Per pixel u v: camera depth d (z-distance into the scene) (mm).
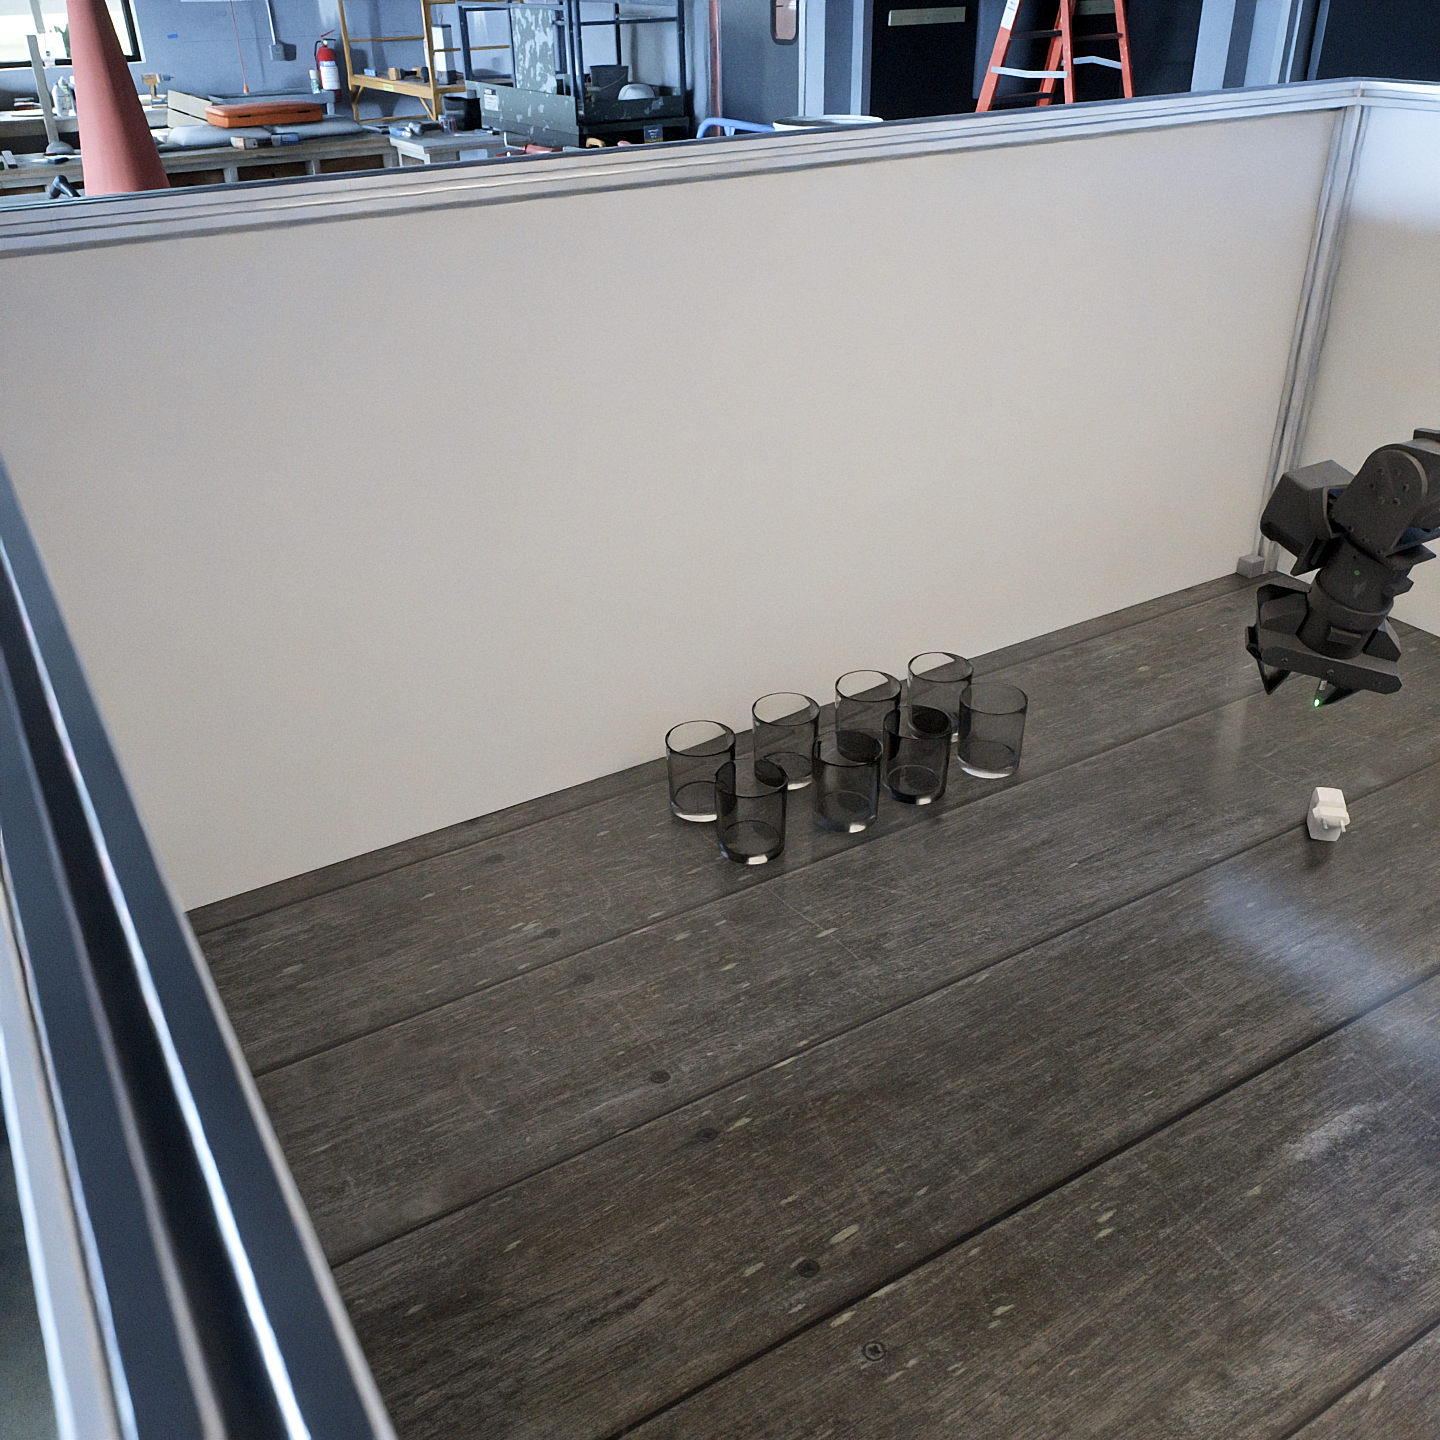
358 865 1457
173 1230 205
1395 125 1735
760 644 1643
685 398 1442
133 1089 231
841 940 1330
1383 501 994
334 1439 169
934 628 1789
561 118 7811
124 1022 246
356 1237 1033
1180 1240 1015
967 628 1822
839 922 1355
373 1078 1179
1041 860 1439
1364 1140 1096
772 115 7488
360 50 10649
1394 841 1456
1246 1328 950
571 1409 908
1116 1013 1232
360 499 1301
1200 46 5212
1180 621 1937
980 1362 931
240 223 1115
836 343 1513
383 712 1413
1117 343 1741
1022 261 1602
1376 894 1377
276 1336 182
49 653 363
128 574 1218
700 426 1466
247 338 1185
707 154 1305
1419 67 5210
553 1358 941
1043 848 1458
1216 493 1976
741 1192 1063
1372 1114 1120
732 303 1422
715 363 1443
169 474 1200
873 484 1629
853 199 1445
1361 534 1019
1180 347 1805
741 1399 911
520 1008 1254
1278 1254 1003
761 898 1392
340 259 1198
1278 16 4904
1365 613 1059
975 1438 884
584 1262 1009
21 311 1087
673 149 1284
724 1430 892
